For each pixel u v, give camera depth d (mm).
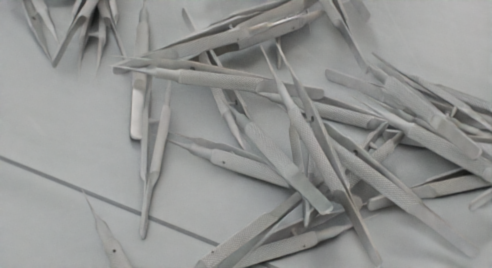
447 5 712
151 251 521
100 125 590
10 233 523
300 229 537
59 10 670
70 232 527
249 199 555
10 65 624
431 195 565
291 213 549
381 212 555
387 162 586
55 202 541
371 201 551
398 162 587
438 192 563
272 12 636
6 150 568
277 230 527
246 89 601
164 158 573
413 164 587
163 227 534
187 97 615
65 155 569
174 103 610
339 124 608
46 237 523
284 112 612
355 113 603
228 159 563
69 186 551
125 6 680
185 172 566
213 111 607
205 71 605
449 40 681
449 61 663
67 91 610
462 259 535
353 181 545
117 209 541
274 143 546
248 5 693
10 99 600
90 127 588
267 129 599
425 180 577
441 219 533
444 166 587
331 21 687
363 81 627
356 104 623
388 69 646
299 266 522
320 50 661
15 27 653
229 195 556
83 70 626
